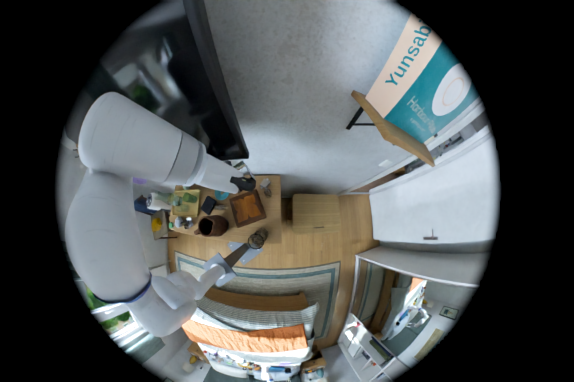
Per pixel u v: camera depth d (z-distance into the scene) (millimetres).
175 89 57
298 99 216
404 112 82
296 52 97
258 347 313
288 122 299
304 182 870
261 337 381
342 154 453
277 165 588
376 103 119
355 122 258
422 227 455
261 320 539
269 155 489
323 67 121
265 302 843
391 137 108
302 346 318
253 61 116
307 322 501
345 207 1429
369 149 379
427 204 430
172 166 78
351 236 1295
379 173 609
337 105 215
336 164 555
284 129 330
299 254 1231
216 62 51
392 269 520
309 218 796
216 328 374
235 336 362
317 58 103
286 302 845
